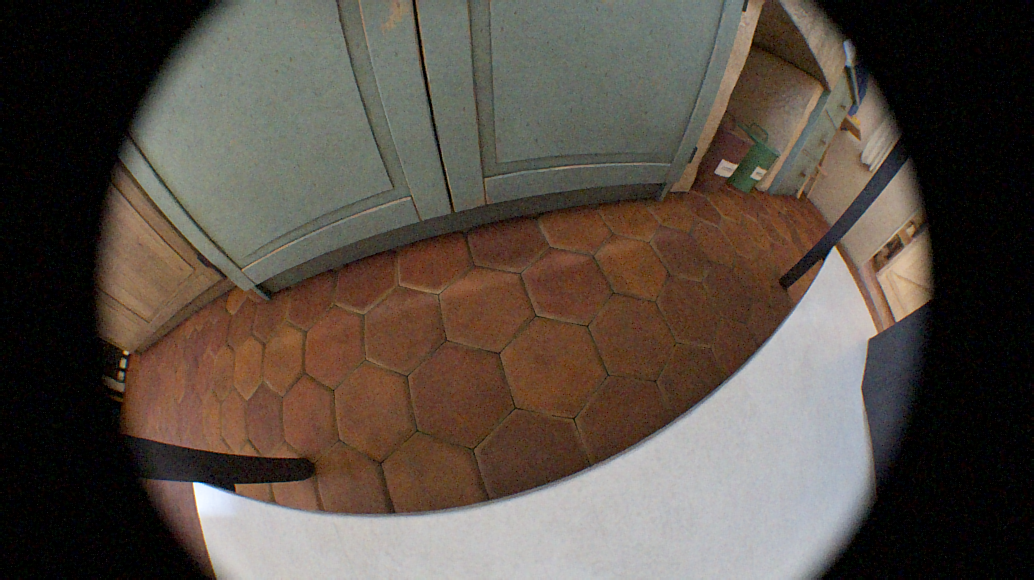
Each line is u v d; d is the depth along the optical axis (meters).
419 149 0.302
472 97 0.259
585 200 0.553
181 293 0.285
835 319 0.149
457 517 0.101
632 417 0.331
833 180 0.584
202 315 0.398
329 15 0.090
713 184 0.613
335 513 0.094
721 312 0.420
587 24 0.184
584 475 0.115
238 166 0.170
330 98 0.185
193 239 0.179
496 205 0.495
